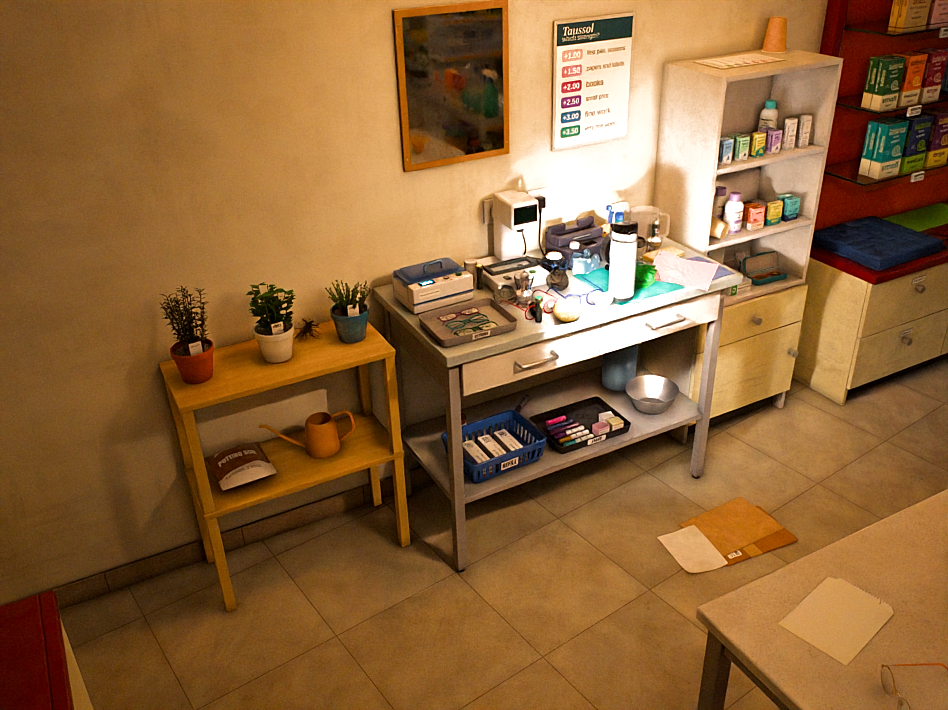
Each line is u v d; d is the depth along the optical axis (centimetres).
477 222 293.9
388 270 285.1
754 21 314.7
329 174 261.4
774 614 169.1
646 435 305.2
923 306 366.0
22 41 209.6
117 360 254.1
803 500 317.0
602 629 265.5
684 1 296.5
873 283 341.1
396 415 274.7
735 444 348.8
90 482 266.2
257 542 304.4
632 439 302.4
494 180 290.1
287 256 266.0
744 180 344.7
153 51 224.3
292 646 262.6
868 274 342.1
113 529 276.7
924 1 314.6
